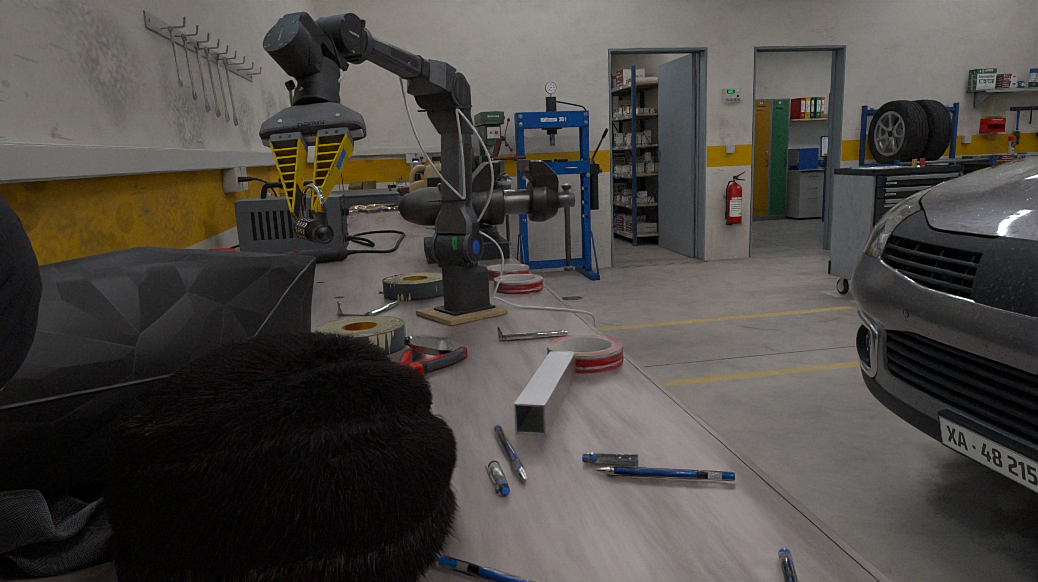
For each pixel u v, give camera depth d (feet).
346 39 3.133
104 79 4.758
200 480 1.401
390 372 1.733
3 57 3.533
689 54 22.670
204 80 7.305
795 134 35.558
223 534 1.388
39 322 1.759
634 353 13.055
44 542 1.833
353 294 5.144
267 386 1.531
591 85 21.413
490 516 1.919
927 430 6.093
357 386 1.626
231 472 1.395
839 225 16.859
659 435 2.411
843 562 1.645
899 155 21.923
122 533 1.496
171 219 5.923
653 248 26.433
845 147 23.372
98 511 1.960
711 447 2.299
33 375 1.695
